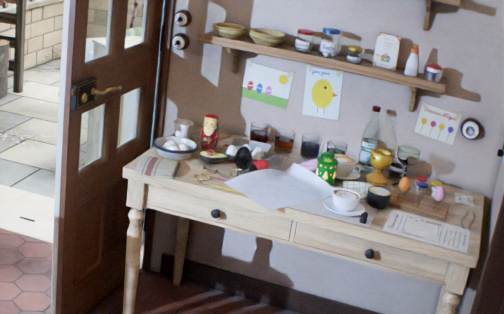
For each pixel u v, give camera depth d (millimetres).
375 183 2960
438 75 2815
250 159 2932
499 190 2709
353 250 2692
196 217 2900
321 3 3009
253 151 3020
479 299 2449
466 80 2880
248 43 3018
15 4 6545
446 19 2827
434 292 3252
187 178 2859
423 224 2675
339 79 3093
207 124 3063
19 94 6216
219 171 2950
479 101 2887
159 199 2933
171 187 2851
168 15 3275
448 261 2560
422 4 2845
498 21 2743
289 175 2971
